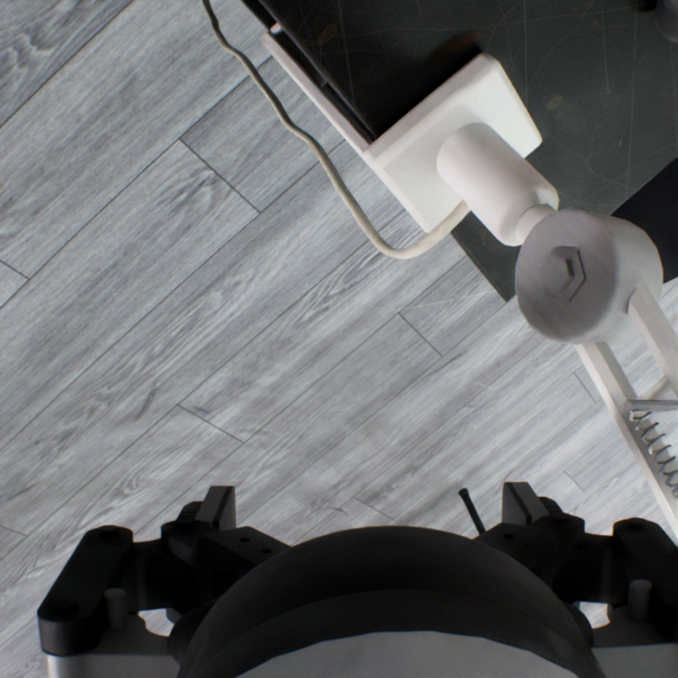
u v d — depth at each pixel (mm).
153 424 1538
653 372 2246
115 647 180
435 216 355
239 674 114
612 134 388
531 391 2025
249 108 1206
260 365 1561
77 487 1558
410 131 323
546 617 132
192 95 1153
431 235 333
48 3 981
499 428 2070
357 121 487
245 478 1759
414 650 108
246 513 1841
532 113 358
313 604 126
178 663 173
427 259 1572
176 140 1188
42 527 1587
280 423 1693
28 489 1505
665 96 387
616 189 415
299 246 1418
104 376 1413
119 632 188
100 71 1071
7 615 1717
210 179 1256
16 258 1194
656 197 918
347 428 1799
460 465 2102
